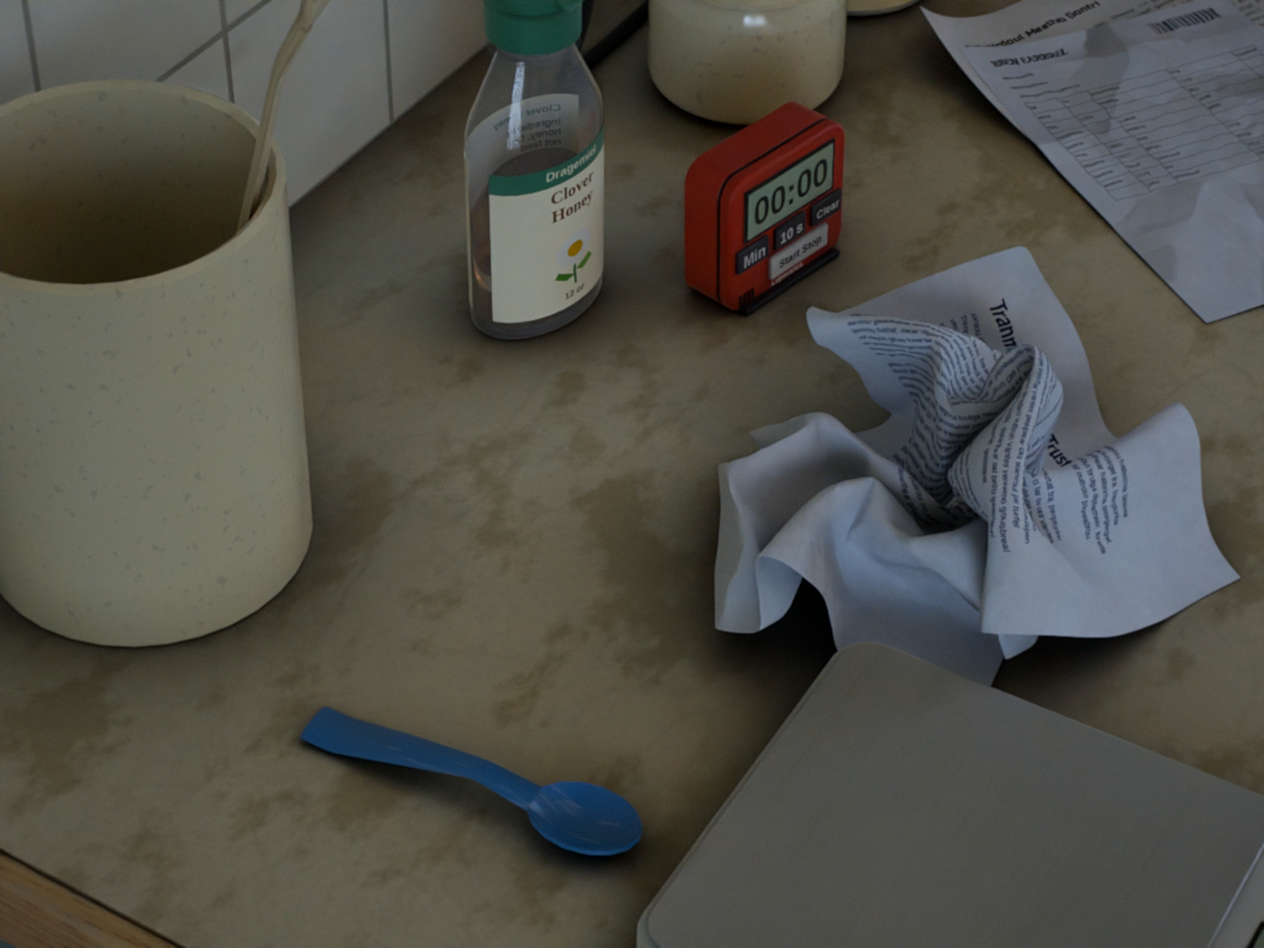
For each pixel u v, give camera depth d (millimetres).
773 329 1204
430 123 1314
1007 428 1035
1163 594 1080
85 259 1086
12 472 1016
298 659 1058
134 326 963
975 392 1093
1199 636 1071
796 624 1074
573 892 977
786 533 1030
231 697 1043
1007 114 1314
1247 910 946
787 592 1039
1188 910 942
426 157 1294
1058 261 1241
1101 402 1171
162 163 1061
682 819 1001
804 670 1056
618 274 1231
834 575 1051
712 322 1208
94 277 1092
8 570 1060
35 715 1036
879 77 1345
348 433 1153
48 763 1019
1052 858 958
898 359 1115
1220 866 956
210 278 967
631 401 1169
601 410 1165
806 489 1094
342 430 1154
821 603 1082
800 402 1169
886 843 962
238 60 1189
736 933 933
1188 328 1207
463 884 979
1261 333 1205
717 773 1018
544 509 1120
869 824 968
